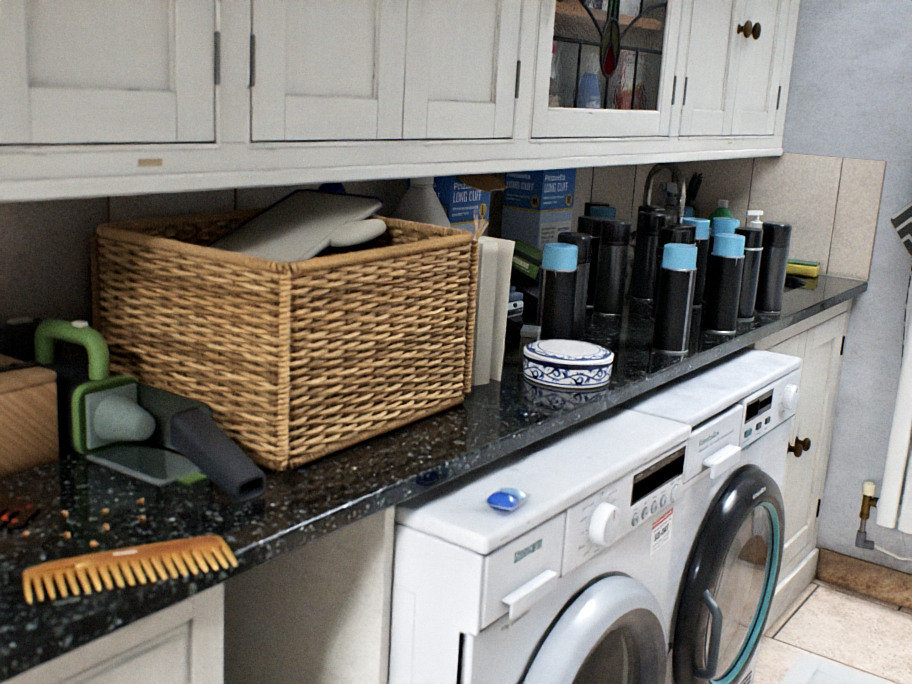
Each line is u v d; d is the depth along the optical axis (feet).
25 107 3.501
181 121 4.035
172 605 3.182
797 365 7.069
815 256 9.567
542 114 6.150
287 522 3.608
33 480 3.846
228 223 5.059
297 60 4.516
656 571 5.627
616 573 5.226
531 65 5.959
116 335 4.481
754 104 8.949
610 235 7.150
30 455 3.938
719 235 6.840
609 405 5.432
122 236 4.327
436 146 5.376
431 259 4.616
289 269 3.867
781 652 8.675
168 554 3.272
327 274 4.050
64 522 3.509
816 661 3.796
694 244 7.316
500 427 4.746
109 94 3.755
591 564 4.926
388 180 6.753
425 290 4.664
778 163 9.632
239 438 4.135
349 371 4.256
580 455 4.986
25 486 3.788
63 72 3.626
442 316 4.791
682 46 7.517
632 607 4.999
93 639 2.956
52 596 2.995
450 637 4.202
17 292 4.758
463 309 4.935
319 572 4.482
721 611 5.945
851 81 9.165
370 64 4.900
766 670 8.387
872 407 9.507
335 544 4.394
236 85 4.225
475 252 4.923
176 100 4.000
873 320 9.383
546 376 5.451
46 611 2.934
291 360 3.977
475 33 5.523
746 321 7.340
